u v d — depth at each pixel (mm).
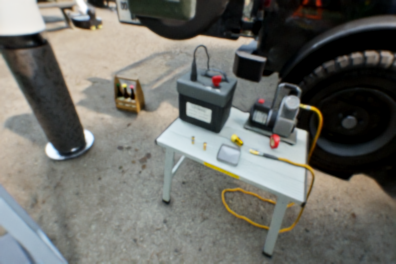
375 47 1081
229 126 1004
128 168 1370
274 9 1207
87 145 1480
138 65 2778
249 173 776
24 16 937
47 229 1027
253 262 978
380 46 1099
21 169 1301
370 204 1288
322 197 1303
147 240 1022
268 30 1281
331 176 1450
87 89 2161
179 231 1069
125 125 1732
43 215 1081
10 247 725
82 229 1039
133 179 1306
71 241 991
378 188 1396
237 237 1067
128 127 1714
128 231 1049
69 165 1354
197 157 826
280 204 769
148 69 2694
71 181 1258
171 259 962
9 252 713
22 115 1731
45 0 3826
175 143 877
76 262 924
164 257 967
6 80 2186
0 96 1937
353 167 1347
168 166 975
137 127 1723
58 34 3628
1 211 437
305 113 1306
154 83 2386
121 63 2792
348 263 1006
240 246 1032
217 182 1338
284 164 829
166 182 1064
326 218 1189
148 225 1082
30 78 1060
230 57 3318
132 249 984
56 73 1146
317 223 1160
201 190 1280
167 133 926
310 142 1399
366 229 1154
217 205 1206
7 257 701
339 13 1086
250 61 1335
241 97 2273
